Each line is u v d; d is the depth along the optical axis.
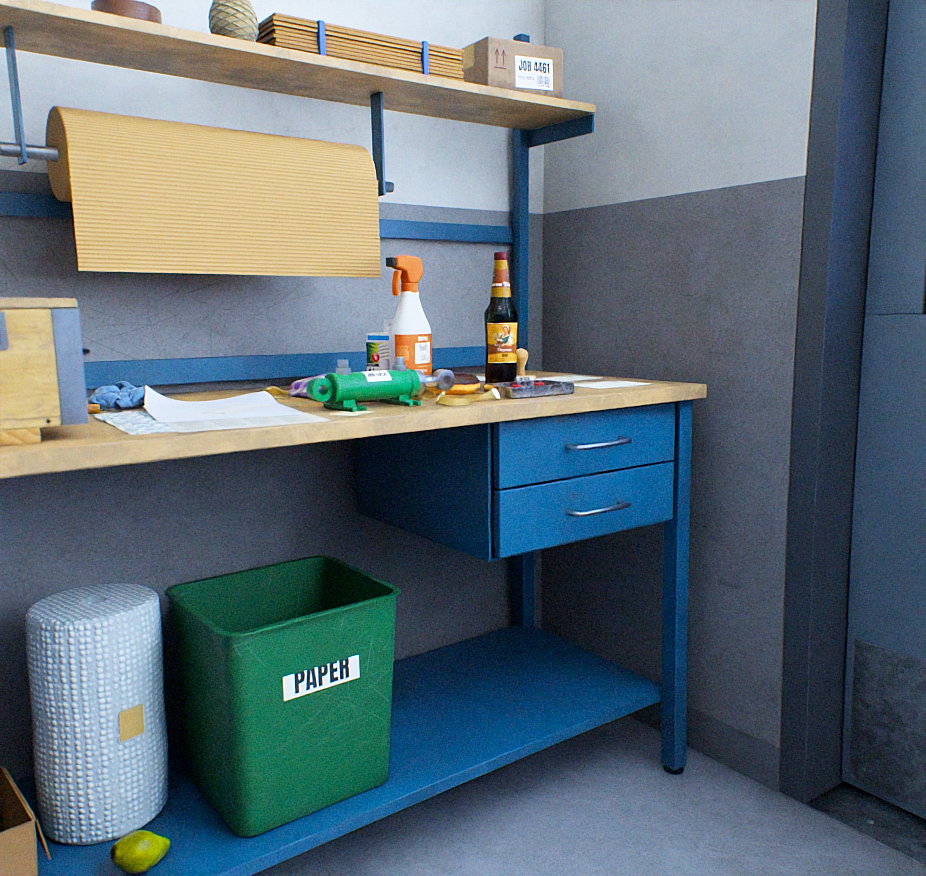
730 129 1.818
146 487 1.753
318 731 1.484
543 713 1.850
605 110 2.086
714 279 1.881
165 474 1.773
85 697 1.394
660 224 1.984
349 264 1.700
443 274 2.123
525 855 1.675
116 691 1.413
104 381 1.644
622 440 1.672
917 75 1.646
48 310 1.108
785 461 1.786
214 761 1.489
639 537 2.127
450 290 2.141
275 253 1.607
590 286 2.177
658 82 1.955
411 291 1.688
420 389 1.523
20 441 1.106
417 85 1.717
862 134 1.688
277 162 1.594
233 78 1.666
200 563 1.838
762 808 1.827
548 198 2.270
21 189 1.568
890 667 1.793
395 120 1.997
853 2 1.617
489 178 2.174
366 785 1.564
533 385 1.675
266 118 1.816
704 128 1.868
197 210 1.515
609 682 1.997
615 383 1.839
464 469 1.612
